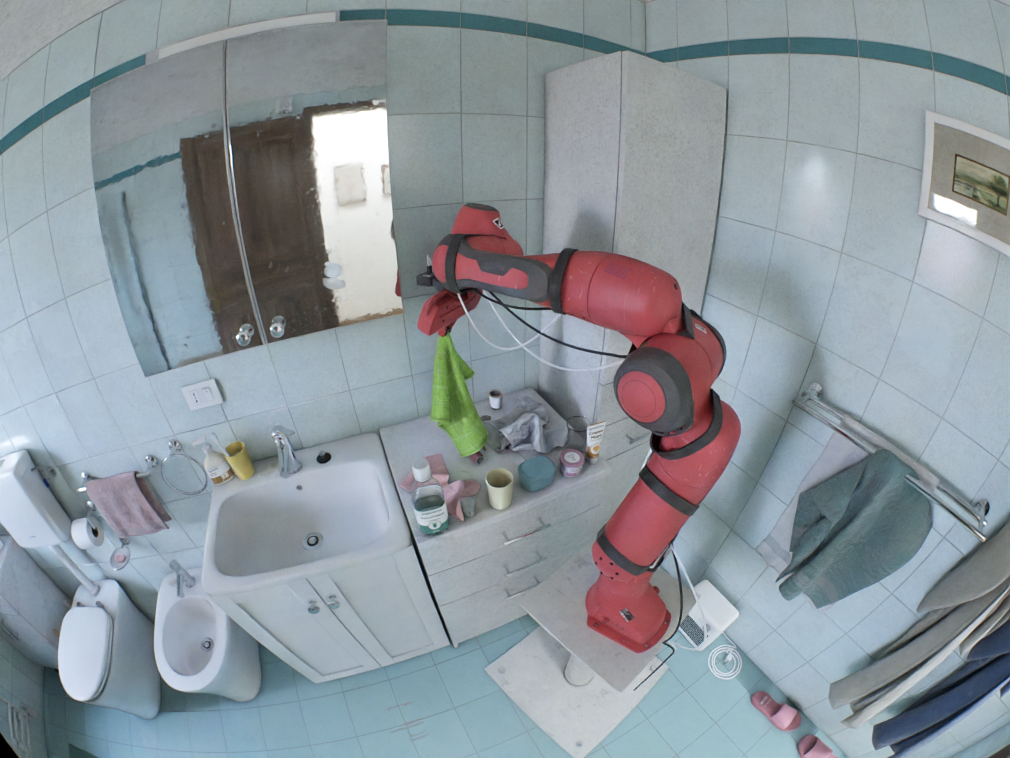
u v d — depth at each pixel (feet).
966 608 0.957
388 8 2.096
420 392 3.920
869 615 2.090
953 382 1.497
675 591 2.685
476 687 3.632
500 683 3.659
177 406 2.670
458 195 3.186
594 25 2.857
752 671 3.390
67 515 2.092
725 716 2.928
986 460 1.204
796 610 2.959
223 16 1.488
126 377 2.286
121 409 2.337
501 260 1.822
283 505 3.199
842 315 2.340
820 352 2.595
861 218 1.972
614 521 1.957
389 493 3.078
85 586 2.202
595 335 3.364
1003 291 0.998
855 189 1.938
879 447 1.994
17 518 1.353
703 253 3.334
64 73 0.786
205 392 2.741
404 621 3.254
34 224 1.211
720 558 4.036
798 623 2.909
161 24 1.202
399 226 3.073
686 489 1.619
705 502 4.184
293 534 3.066
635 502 1.877
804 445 2.867
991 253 1.033
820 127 2.001
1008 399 1.032
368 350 3.444
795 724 2.449
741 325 3.321
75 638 1.523
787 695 2.892
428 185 3.022
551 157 3.259
